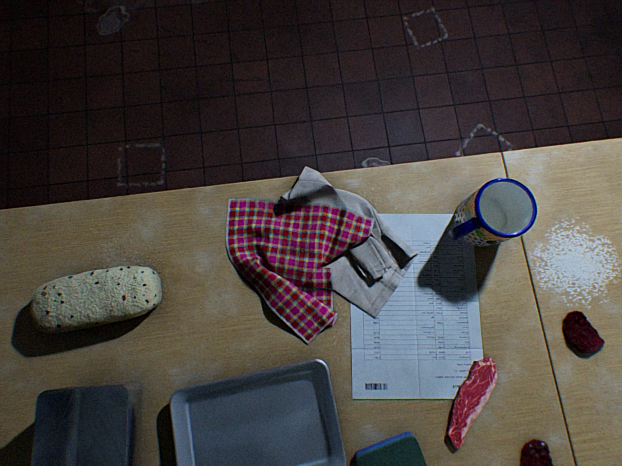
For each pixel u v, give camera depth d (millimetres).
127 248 680
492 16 1828
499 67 1776
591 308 676
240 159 1665
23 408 627
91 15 1786
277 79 1743
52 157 1650
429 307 669
